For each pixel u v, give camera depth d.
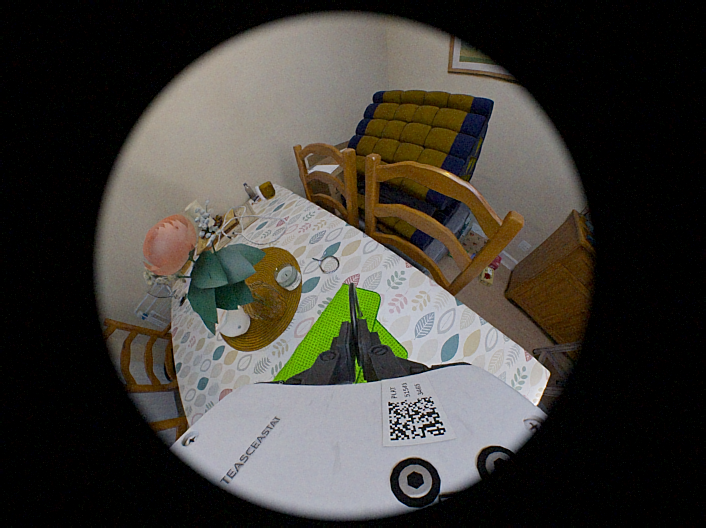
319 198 0.731
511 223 0.171
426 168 0.263
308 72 0.514
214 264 0.157
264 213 0.678
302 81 0.541
